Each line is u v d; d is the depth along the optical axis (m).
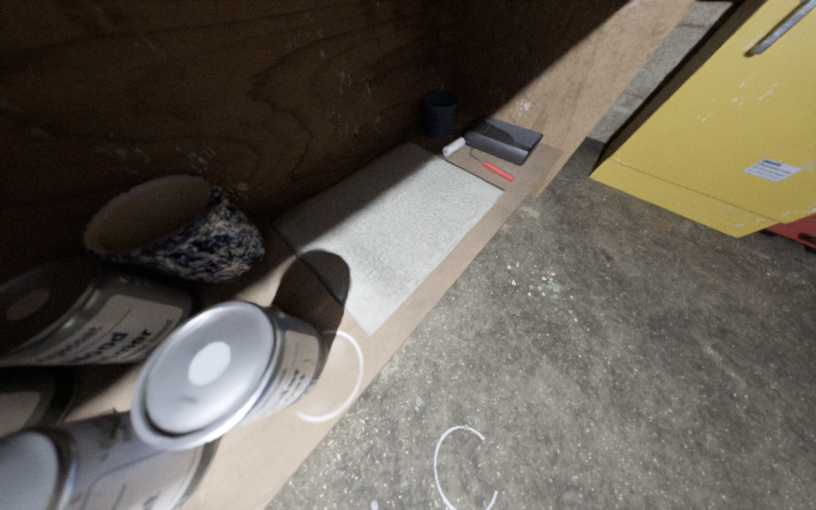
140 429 0.186
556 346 0.568
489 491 0.420
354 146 0.647
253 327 0.238
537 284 0.669
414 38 0.579
